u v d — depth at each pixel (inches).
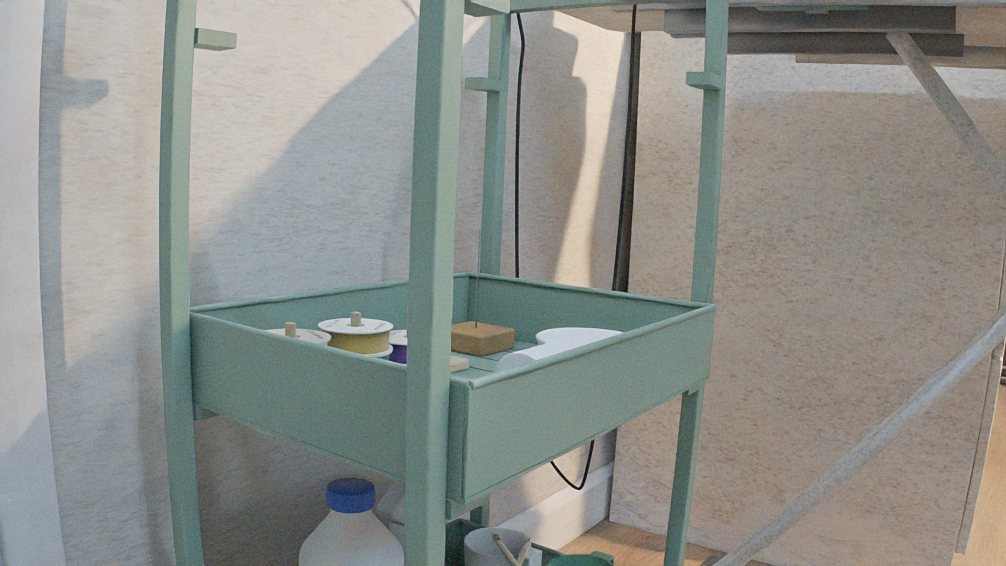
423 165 16.26
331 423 19.82
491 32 34.30
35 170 21.27
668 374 26.35
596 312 32.37
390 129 34.50
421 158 16.27
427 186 16.24
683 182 50.34
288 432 20.88
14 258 21.06
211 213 27.45
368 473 35.94
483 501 18.68
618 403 23.39
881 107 42.58
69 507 23.76
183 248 22.51
